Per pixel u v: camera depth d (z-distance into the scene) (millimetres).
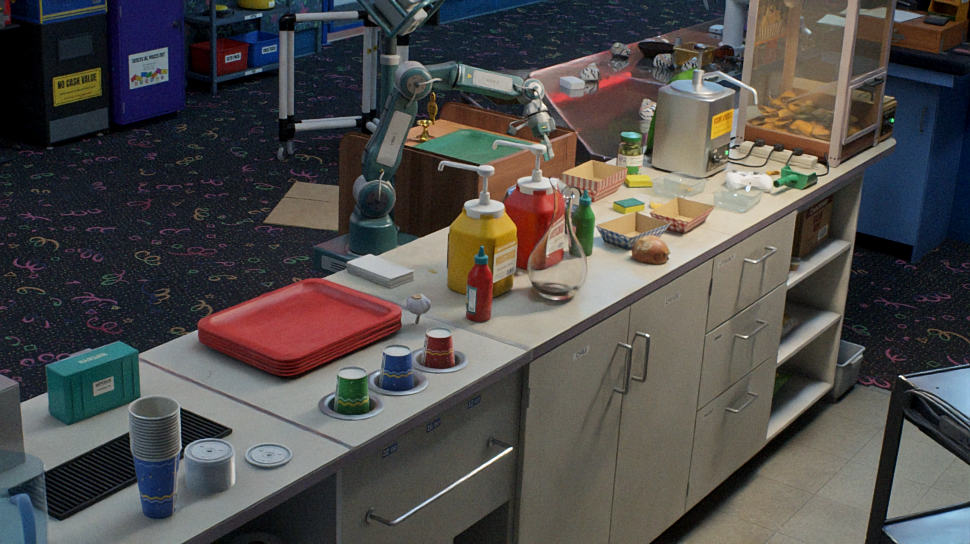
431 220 4591
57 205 7117
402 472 3090
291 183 7613
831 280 5235
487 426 3337
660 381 4020
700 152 4629
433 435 3155
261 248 6699
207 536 2573
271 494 2701
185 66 9328
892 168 6863
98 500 2632
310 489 2951
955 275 6832
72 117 8015
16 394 2693
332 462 2833
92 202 7183
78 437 2858
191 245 6690
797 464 5003
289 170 7820
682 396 4173
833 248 5076
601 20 12067
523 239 3813
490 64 10364
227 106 8977
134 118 8341
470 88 4255
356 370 3049
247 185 7547
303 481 2770
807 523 4632
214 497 2674
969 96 7063
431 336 3241
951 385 3168
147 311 5953
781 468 4971
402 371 3130
